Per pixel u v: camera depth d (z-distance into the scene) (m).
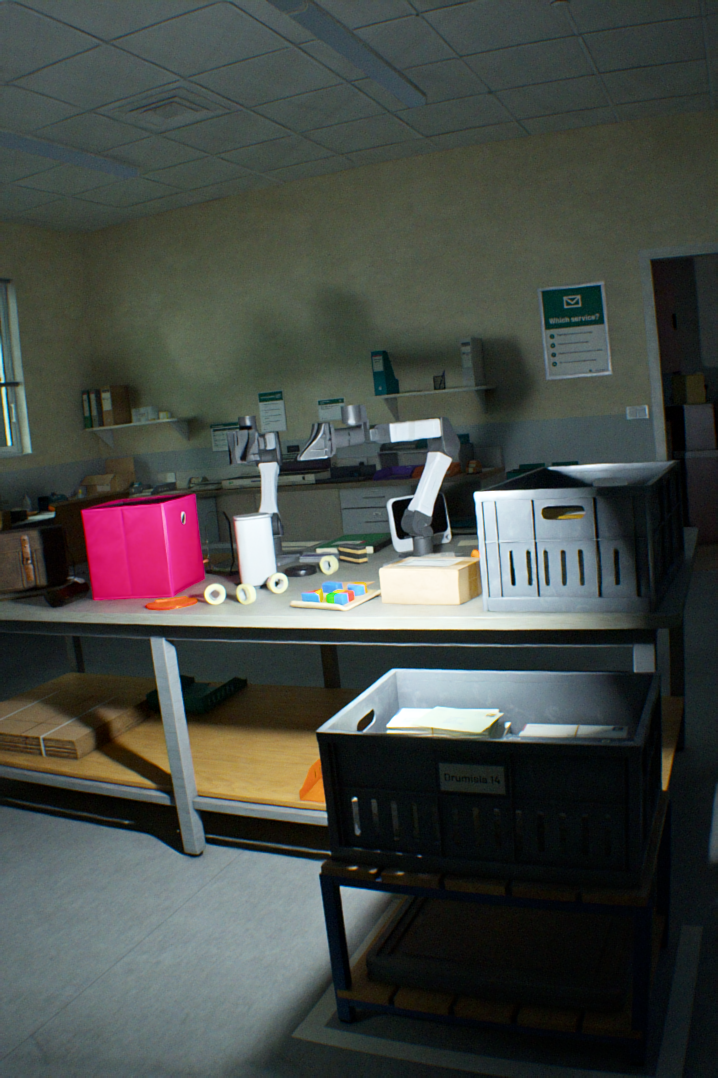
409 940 1.808
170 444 7.171
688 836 2.346
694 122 5.235
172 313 6.981
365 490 5.873
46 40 3.423
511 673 1.889
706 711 3.278
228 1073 1.577
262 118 4.885
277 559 3.032
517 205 5.788
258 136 5.225
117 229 7.078
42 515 6.235
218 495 6.293
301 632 2.268
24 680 4.661
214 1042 1.678
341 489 5.941
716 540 6.682
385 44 3.957
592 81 4.626
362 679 4.209
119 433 7.362
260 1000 1.822
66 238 7.078
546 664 4.140
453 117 5.184
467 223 5.943
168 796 2.556
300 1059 1.611
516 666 4.163
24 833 2.753
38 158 5.032
